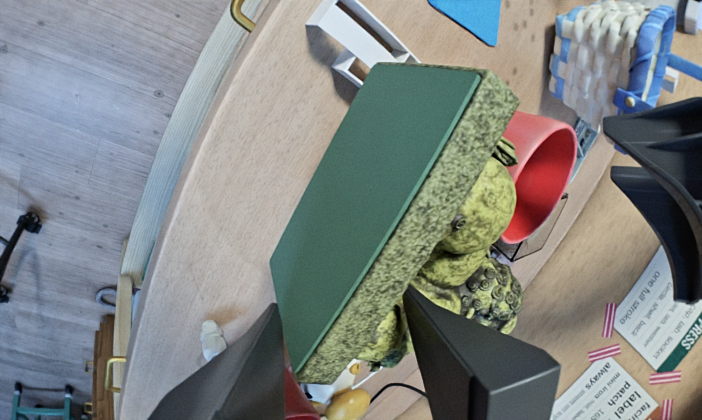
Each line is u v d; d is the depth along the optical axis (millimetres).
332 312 103
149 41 763
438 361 87
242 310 275
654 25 142
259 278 263
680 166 103
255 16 678
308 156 222
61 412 1087
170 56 819
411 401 568
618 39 179
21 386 1072
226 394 70
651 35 146
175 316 244
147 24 732
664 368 255
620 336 333
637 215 359
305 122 207
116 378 591
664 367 256
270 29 164
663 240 148
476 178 91
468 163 87
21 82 601
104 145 853
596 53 209
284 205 235
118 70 761
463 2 201
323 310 109
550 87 293
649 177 165
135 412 293
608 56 197
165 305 233
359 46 172
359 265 100
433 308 101
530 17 238
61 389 1244
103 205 948
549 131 177
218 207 211
